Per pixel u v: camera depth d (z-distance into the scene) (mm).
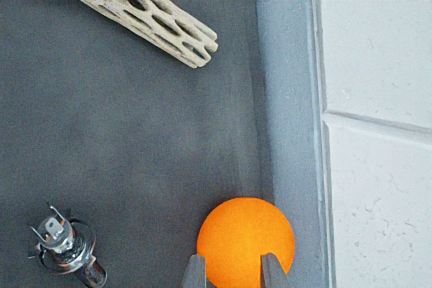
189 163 488
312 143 544
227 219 469
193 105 479
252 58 517
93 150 428
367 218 523
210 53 481
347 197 533
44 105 397
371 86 477
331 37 491
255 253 456
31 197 403
